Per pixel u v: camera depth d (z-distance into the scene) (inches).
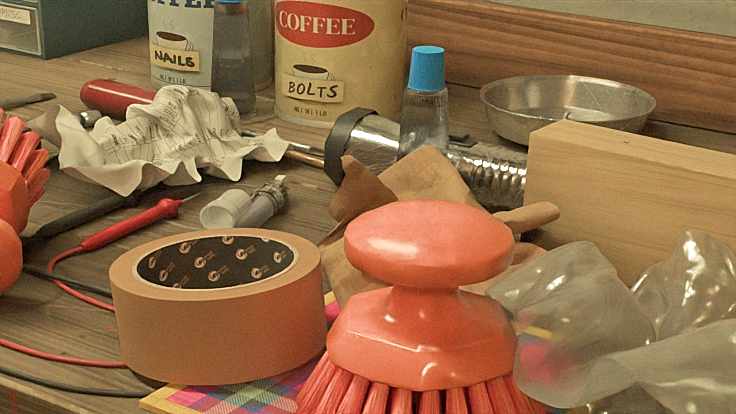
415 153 28.29
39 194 29.32
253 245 25.31
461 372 20.50
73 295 26.94
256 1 41.22
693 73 38.87
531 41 41.51
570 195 28.20
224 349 22.54
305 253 24.16
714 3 38.72
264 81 42.83
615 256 28.04
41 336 25.22
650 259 27.52
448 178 27.40
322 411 21.39
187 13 40.61
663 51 39.14
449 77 43.74
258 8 41.40
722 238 26.30
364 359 20.76
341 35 37.43
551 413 22.48
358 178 26.24
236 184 33.82
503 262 20.35
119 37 48.58
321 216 31.74
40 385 23.35
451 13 42.78
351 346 20.93
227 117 35.24
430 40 43.62
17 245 25.71
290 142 36.49
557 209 27.86
